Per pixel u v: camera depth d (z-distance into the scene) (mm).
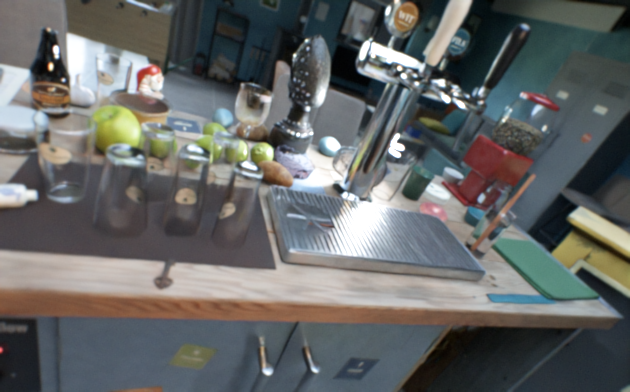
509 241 1052
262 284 553
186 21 4273
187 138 886
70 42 3926
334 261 639
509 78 4866
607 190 3402
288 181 804
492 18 5318
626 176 3436
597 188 3617
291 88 959
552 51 4347
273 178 805
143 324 534
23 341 499
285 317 562
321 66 907
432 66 614
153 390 639
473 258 822
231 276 543
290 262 613
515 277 893
